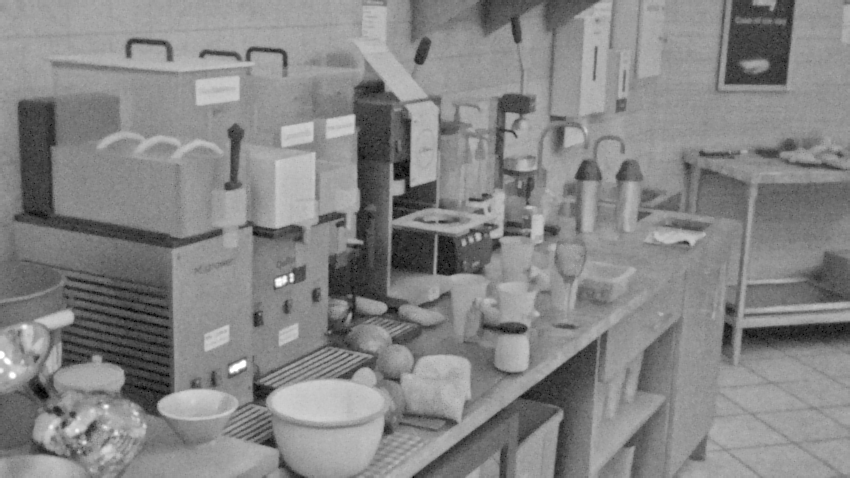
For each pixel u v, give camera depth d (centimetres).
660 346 351.2
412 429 201.9
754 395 480.5
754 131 556.1
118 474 152.2
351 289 275.6
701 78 541.2
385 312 271.3
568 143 427.5
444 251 299.3
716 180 556.3
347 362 234.7
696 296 359.3
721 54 539.2
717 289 364.8
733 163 517.4
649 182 545.9
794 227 575.5
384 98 270.9
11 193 202.6
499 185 357.4
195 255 186.8
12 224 203.8
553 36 416.0
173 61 188.1
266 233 204.7
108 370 174.9
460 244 299.8
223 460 167.6
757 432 440.6
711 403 400.3
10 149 201.0
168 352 186.2
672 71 536.0
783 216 572.1
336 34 288.5
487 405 215.6
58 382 168.5
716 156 531.0
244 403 203.4
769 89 550.6
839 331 574.4
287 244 220.7
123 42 222.1
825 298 545.0
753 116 554.0
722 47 538.2
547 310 277.4
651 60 481.0
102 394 157.7
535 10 398.2
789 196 570.4
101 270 190.1
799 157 519.9
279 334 222.4
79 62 184.7
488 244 313.9
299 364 228.8
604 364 285.4
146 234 183.8
